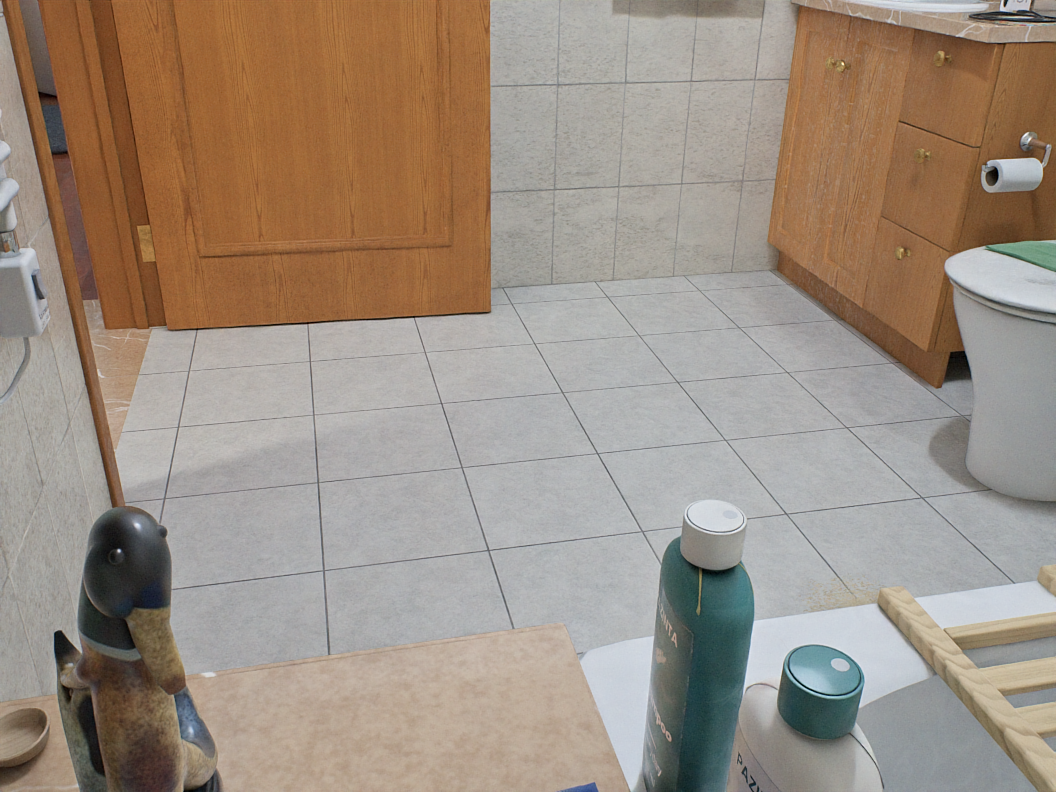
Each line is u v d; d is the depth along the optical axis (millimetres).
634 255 3051
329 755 618
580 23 2694
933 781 774
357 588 1680
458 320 2763
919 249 2349
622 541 1815
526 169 2847
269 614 1616
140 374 2419
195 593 1662
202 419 2216
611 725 670
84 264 3133
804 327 2755
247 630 1580
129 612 471
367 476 2007
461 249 2704
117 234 2556
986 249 1946
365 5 2382
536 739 632
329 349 2571
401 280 2713
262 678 678
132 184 2508
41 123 1534
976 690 684
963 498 1967
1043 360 1769
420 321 2752
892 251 2458
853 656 736
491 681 678
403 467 2041
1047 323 1729
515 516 1884
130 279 2604
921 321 2366
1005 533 1859
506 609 1636
